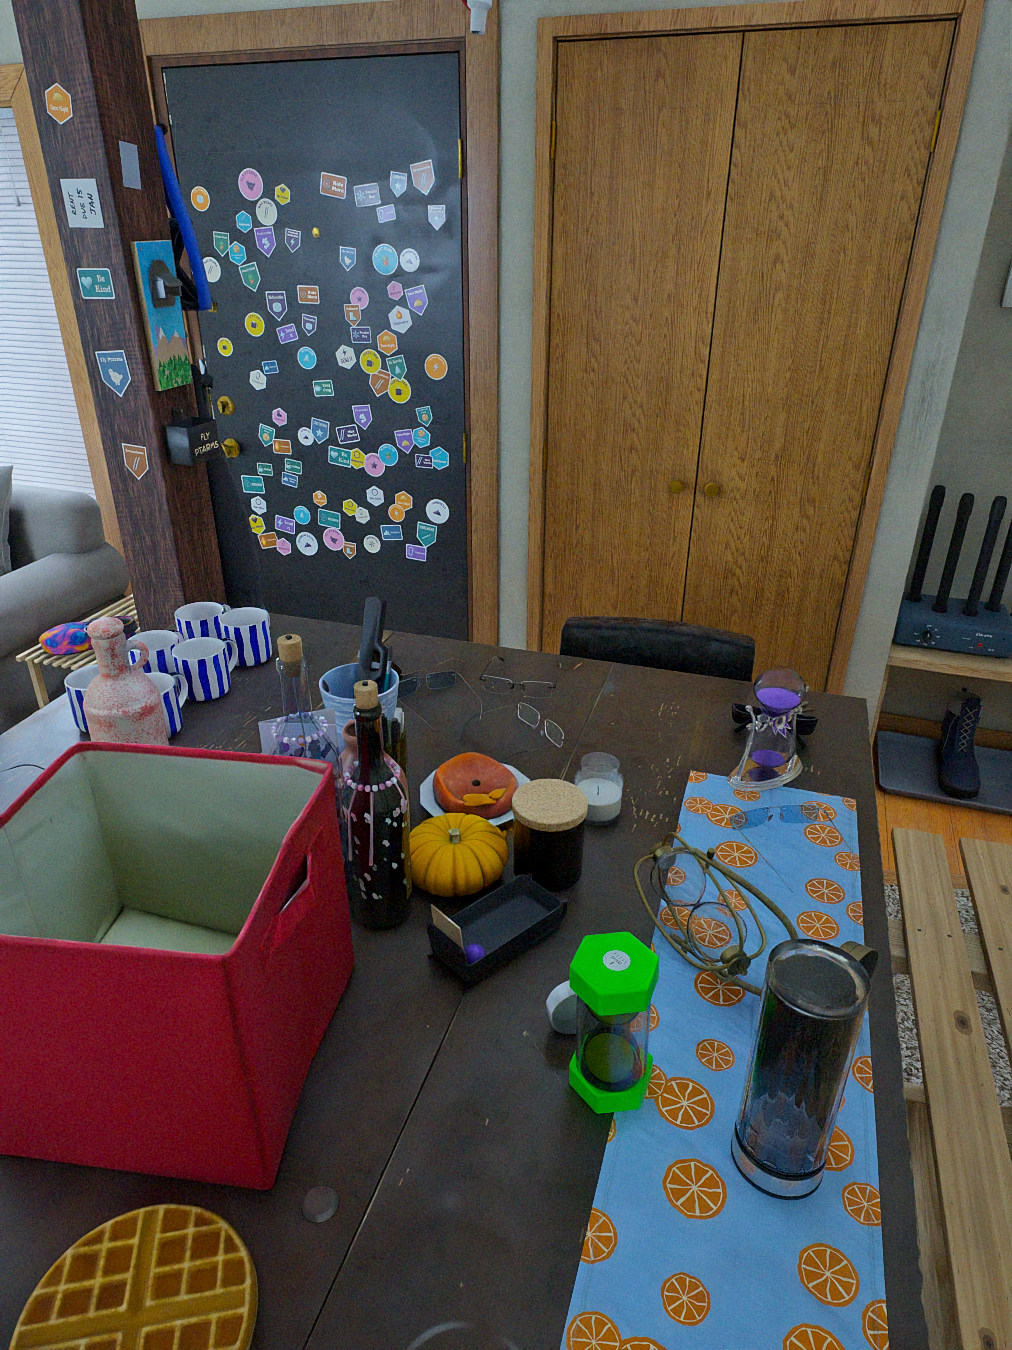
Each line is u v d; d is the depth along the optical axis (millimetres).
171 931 995
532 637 2908
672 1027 938
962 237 2066
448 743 1436
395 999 972
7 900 810
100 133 1492
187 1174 781
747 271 2246
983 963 1426
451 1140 825
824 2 1952
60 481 3349
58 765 881
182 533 1844
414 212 2457
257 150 2527
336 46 2336
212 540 1943
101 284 1617
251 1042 705
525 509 2733
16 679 2837
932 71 1955
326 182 2501
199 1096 727
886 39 1957
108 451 1780
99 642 1222
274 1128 775
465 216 2414
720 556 2593
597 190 2279
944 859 1624
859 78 2003
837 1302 702
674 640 1711
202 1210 728
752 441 2422
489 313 2494
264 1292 709
